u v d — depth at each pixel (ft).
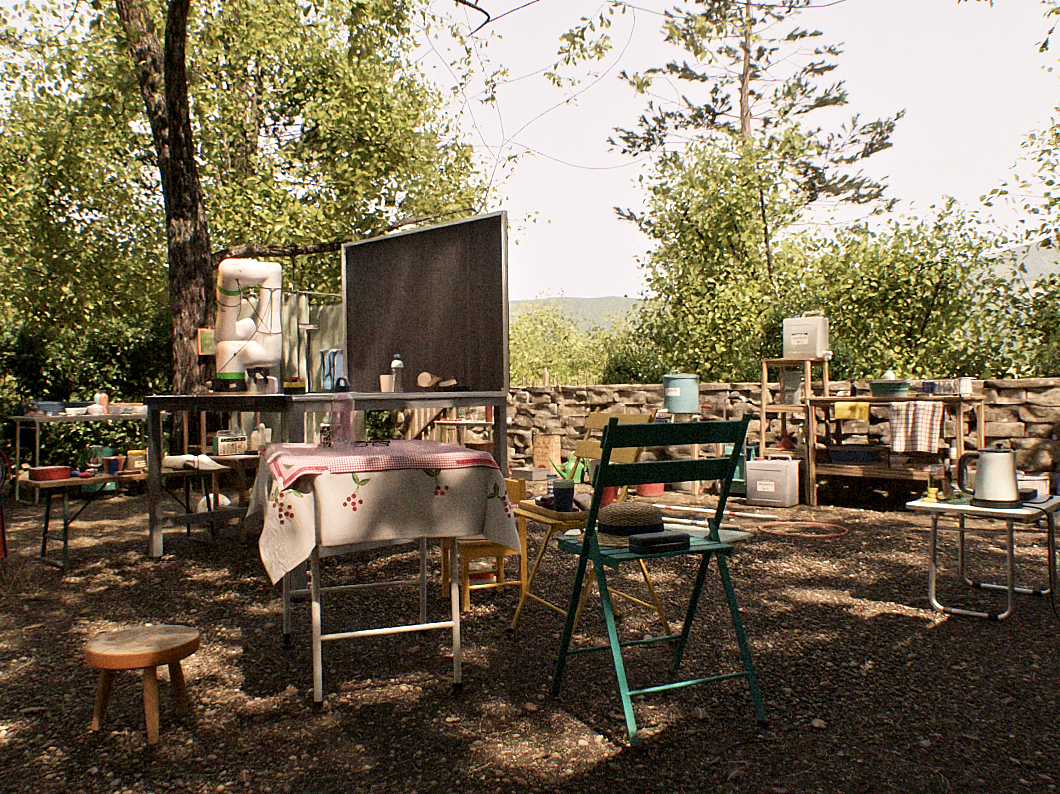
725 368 31.087
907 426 19.420
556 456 28.525
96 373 26.843
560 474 26.603
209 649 10.046
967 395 20.088
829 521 18.769
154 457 15.379
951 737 7.278
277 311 14.250
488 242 15.510
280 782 6.603
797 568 14.078
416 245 16.894
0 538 15.053
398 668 9.254
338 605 12.011
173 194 26.234
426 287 16.721
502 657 9.577
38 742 7.386
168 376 28.573
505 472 15.164
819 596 12.095
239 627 10.917
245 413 28.102
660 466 7.621
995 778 6.502
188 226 26.571
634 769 6.756
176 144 25.354
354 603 12.108
